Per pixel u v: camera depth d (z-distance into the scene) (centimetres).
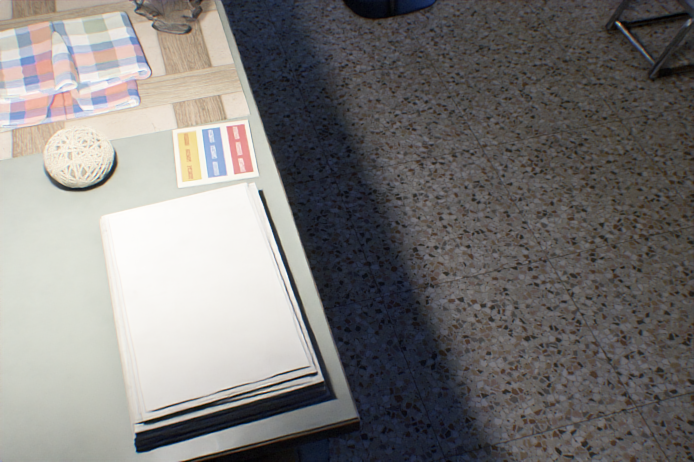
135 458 67.1
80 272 80.8
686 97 223.1
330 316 173.6
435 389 161.2
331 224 191.9
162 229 80.9
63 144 84.7
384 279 180.4
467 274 181.1
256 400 68.5
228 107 97.9
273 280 76.3
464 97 224.1
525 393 160.3
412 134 213.7
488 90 226.1
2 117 95.0
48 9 113.0
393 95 225.0
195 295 75.2
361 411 158.0
